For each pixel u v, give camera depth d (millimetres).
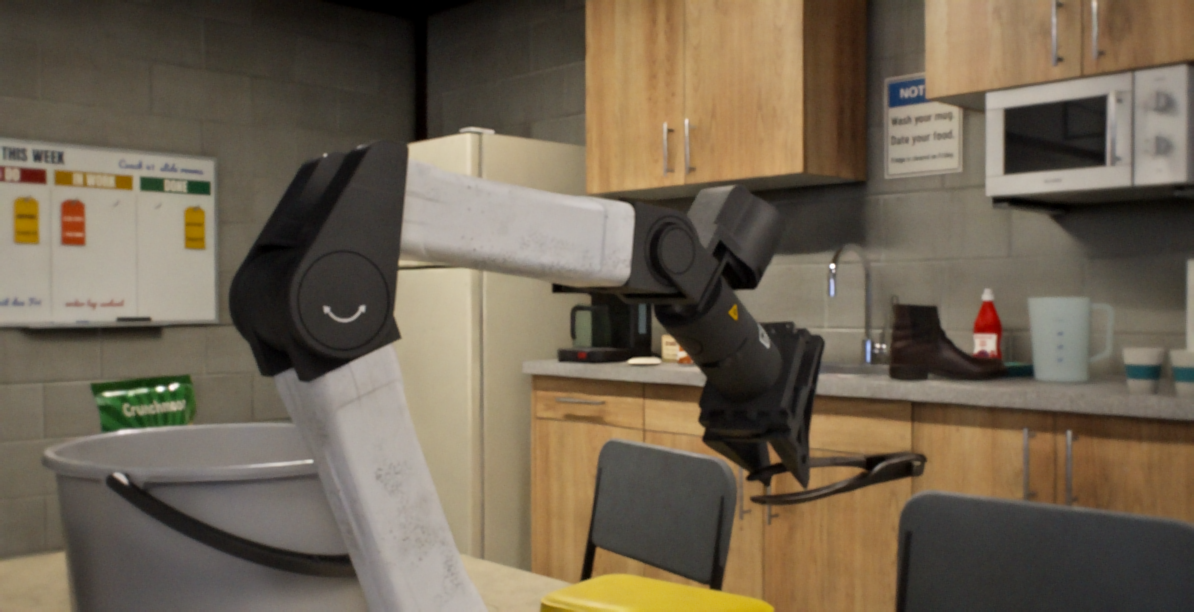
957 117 3192
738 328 818
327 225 599
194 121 4420
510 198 697
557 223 719
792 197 3618
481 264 699
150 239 4285
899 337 2738
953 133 3201
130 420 1501
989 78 2746
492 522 3728
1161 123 2451
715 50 3415
